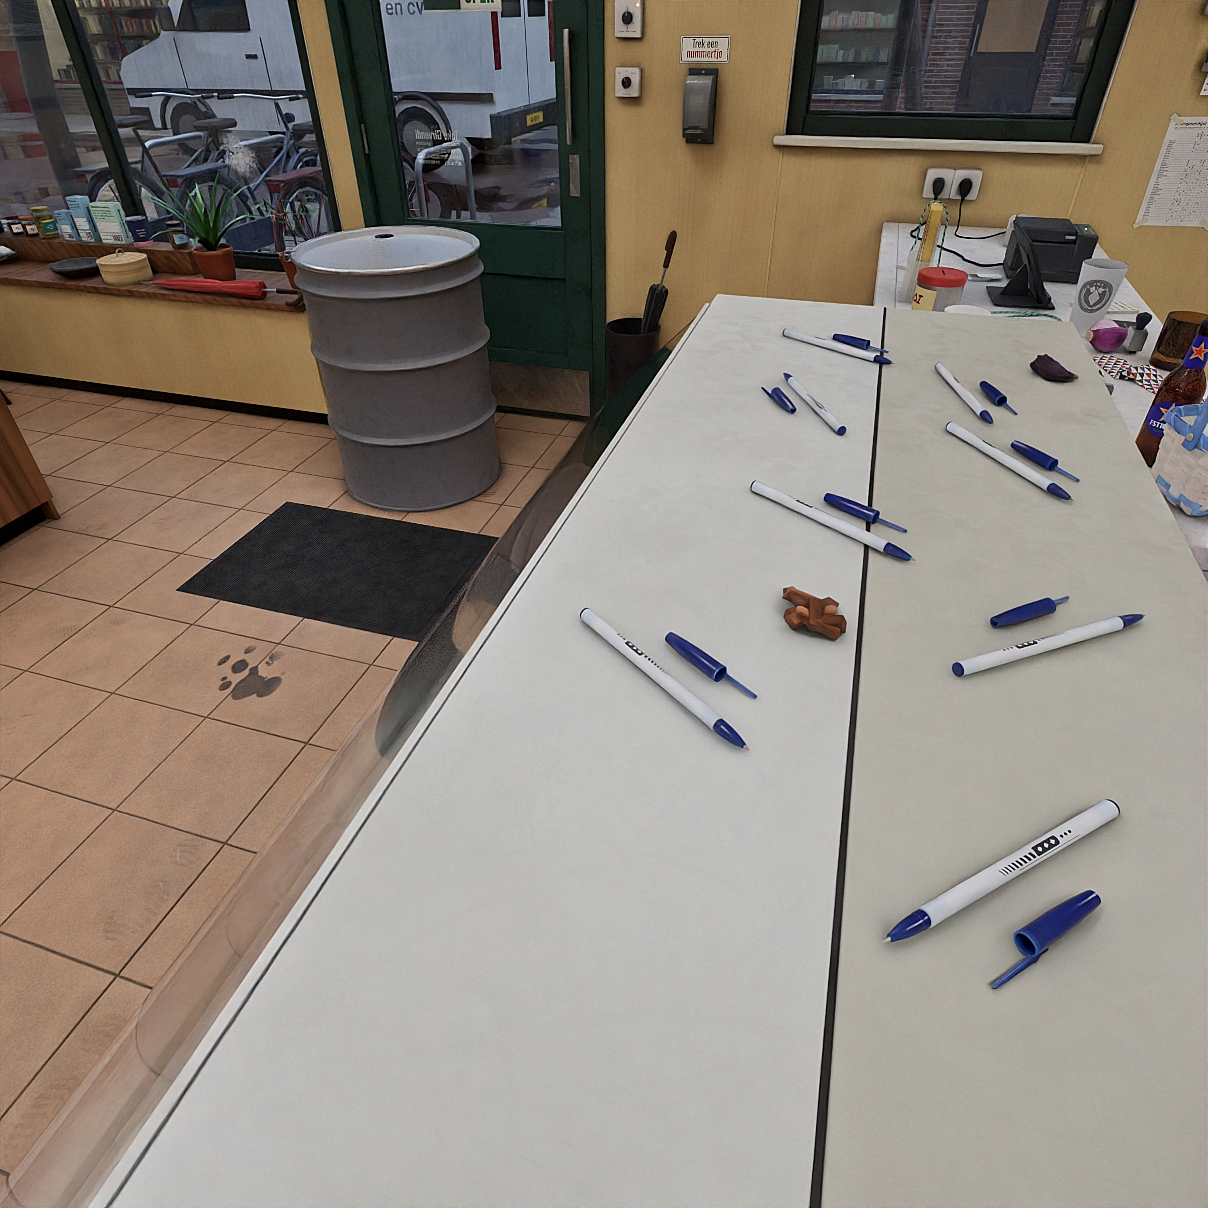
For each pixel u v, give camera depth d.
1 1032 1.431
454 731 0.416
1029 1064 0.282
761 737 0.410
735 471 0.646
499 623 0.488
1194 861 0.348
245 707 2.096
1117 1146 0.261
